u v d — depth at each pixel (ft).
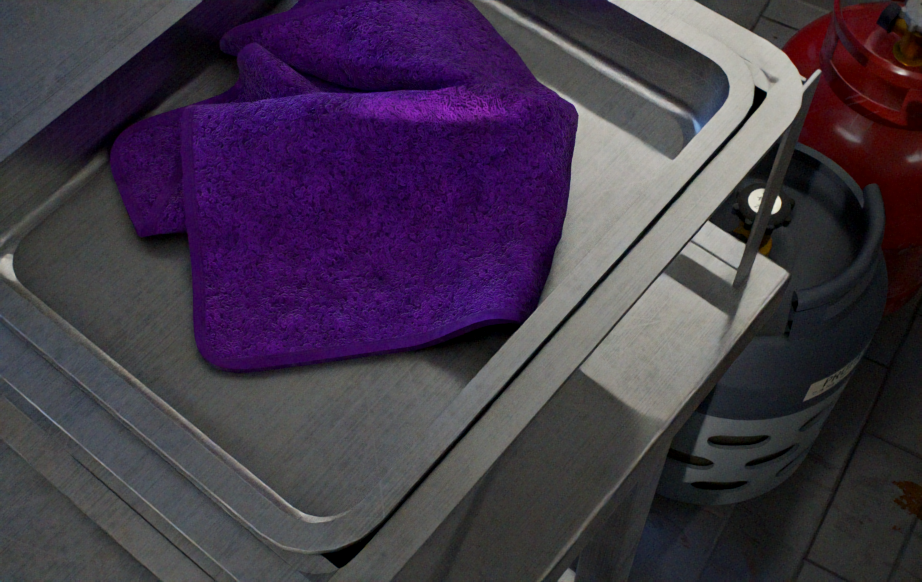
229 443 1.834
